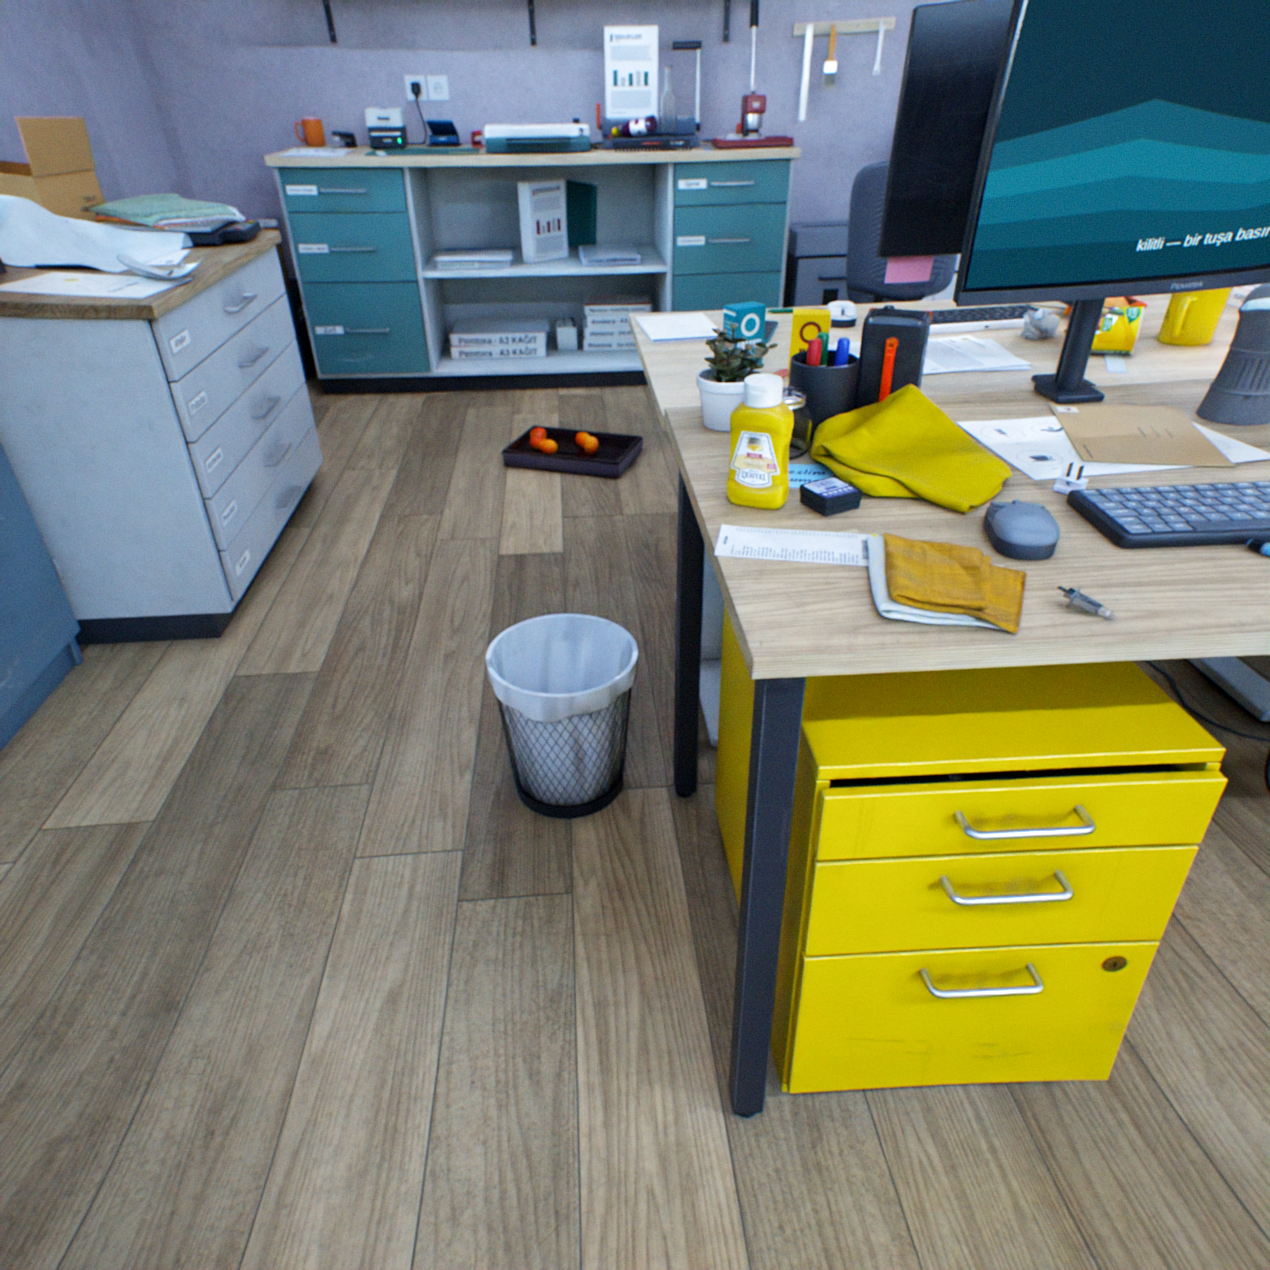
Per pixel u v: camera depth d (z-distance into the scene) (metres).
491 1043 1.282
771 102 3.981
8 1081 1.277
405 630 2.241
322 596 2.396
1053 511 1.018
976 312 1.857
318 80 3.836
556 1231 1.083
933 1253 1.067
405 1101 1.216
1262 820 1.645
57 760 1.839
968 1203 1.108
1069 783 0.897
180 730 1.912
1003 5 1.347
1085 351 1.320
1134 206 1.067
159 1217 1.123
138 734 1.904
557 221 3.848
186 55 3.783
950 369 1.566
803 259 4.033
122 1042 1.308
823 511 1.017
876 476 1.064
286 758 1.825
